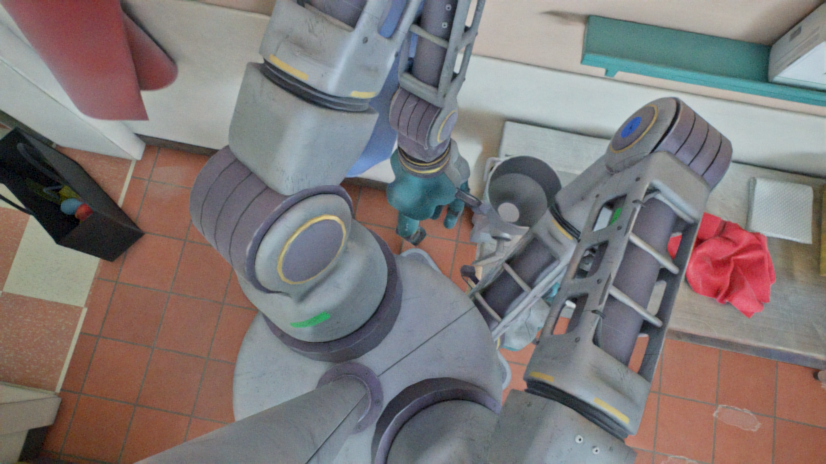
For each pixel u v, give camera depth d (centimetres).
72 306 199.7
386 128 116.8
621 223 56.3
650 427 192.5
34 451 185.8
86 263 203.1
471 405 63.6
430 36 63.8
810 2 79.2
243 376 69.2
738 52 88.8
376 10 42.9
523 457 47.0
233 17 111.2
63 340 197.1
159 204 208.3
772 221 125.5
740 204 126.9
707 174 60.8
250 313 199.7
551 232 73.0
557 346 53.1
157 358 196.0
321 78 44.0
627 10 87.7
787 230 124.8
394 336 70.4
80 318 198.8
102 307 199.7
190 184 210.1
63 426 190.8
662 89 106.5
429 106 71.1
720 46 89.0
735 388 195.7
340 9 44.3
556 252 73.2
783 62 84.2
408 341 70.3
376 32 44.6
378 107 105.4
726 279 120.2
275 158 46.6
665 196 58.9
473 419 60.0
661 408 193.9
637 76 104.7
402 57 67.5
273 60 44.9
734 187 127.8
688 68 88.1
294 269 51.5
